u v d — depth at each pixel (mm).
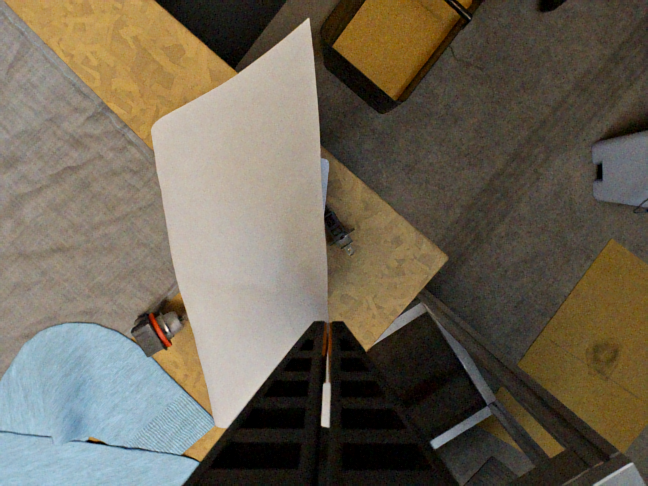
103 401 273
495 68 1062
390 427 88
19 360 264
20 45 234
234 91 196
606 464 391
